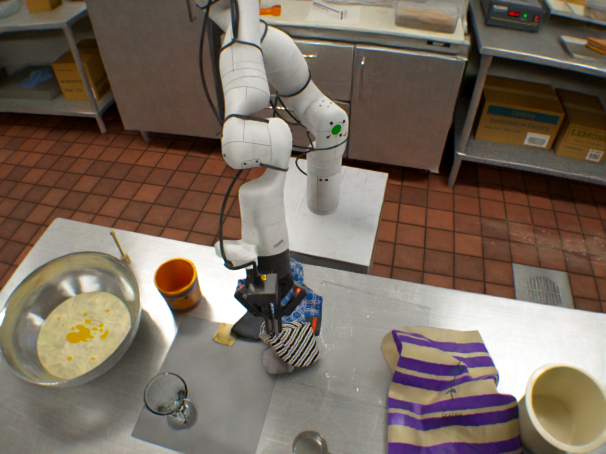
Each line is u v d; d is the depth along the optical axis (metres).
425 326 0.843
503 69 2.554
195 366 0.786
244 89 0.596
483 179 2.519
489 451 0.645
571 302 1.909
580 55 1.716
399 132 2.213
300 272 0.914
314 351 0.790
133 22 2.041
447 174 2.549
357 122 2.228
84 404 0.728
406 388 0.744
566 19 2.045
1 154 2.784
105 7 1.999
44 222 2.304
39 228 2.272
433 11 1.837
